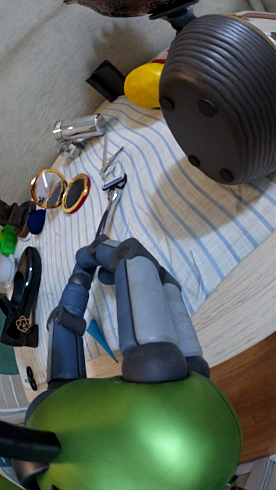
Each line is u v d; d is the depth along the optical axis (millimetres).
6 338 250
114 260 83
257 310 114
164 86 70
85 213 279
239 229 136
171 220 180
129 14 130
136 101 213
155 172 209
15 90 266
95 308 216
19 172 439
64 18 162
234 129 65
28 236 440
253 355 688
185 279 156
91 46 255
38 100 317
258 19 130
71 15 161
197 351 60
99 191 270
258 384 612
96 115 277
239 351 113
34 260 330
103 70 250
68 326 102
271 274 114
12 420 492
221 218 148
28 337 282
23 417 553
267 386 577
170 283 92
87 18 182
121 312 58
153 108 245
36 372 286
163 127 220
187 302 149
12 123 327
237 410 612
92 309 219
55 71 276
